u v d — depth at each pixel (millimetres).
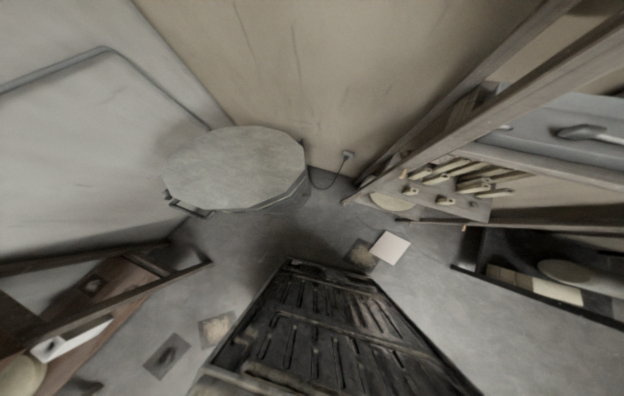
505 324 907
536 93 149
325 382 298
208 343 915
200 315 977
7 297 483
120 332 953
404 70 418
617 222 319
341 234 1173
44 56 428
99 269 858
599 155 208
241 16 424
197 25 492
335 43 411
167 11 480
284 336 387
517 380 805
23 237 590
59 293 807
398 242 1110
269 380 286
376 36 368
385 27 347
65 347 620
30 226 588
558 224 393
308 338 397
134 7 501
